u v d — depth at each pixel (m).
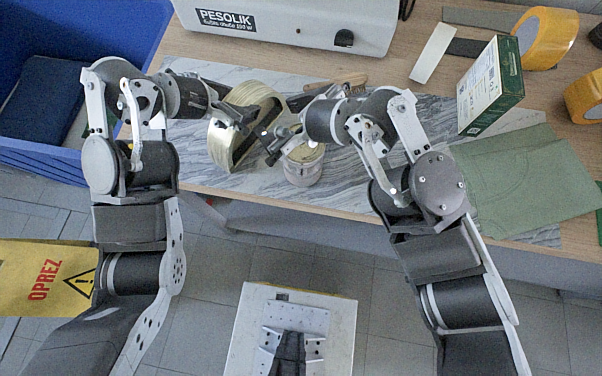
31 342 1.214
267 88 0.485
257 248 1.348
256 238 1.364
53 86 1.024
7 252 0.807
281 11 0.543
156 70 0.609
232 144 0.464
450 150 0.543
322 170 0.530
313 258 1.333
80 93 1.007
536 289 1.288
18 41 1.057
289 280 1.300
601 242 0.483
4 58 1.028
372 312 1.255
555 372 1.179
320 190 0.516
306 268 1.318
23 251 0.843
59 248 0.936
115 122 0.946
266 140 0.359
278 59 0.620
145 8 0.842
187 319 1.245
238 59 0.619
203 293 1.281
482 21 0.652
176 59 0.618
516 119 0.567
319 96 0.353
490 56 0.480
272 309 0.815
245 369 0.774
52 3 0.887
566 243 0.486
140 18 0.879
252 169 0.530
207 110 0.372
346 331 0.805
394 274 1.309
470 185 0.516
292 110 0.445
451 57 0.622
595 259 0.483
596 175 0.528
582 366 1.186
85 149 0.286
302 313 0.812
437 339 0.273
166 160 0.321
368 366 1.185
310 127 0.335
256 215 1.177
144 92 0.290
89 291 1.044
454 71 0.609
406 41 0.637
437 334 0.273
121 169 0.276
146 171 0.301
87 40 1.012
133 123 0.266
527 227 0.480
